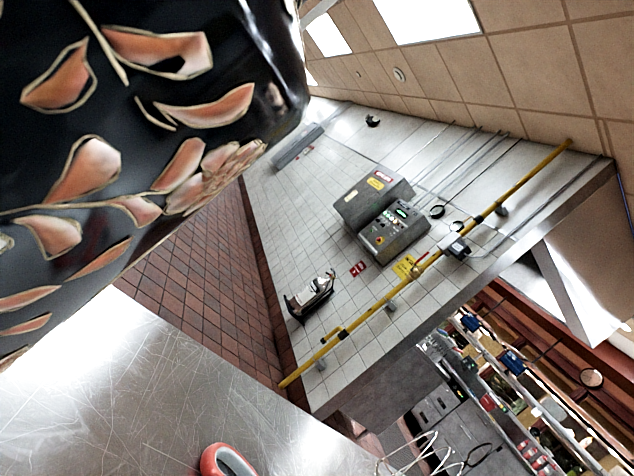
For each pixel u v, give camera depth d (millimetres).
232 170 114
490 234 2306
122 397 218
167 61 69
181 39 68
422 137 3777
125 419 209
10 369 176
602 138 2073
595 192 2173
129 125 74
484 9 2122
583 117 2081
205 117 84
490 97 2712
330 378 2307
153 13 62
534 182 2373
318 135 6026
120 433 200
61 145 70
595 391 5468
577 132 2206
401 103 4314
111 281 133
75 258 96
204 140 91
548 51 1952
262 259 4126
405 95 4045
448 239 2339
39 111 64
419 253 2600
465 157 3055
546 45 1934
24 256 84
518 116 2593
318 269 3280
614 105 1845
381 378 2564
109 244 102
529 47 2043
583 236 2298
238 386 333
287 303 2837
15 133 64
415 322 2198
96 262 104
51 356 199
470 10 2216
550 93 2163
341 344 2456
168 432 228
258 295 3388
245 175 7320
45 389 183
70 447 173
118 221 95
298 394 2371
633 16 1465
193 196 110
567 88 2025
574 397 5590
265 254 4184
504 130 2873
